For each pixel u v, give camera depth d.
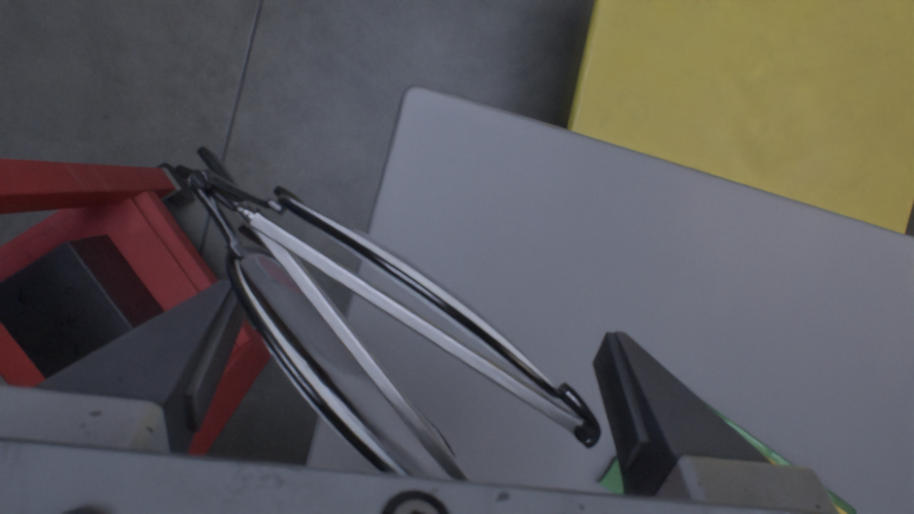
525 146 0.308
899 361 0.352
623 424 0.120
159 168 0.873
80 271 0.672
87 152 0.952
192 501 0.064
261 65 0.970
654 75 0.596
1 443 0.065
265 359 0.817
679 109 0.603
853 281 0.342
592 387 0.329
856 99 0.627
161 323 0.108
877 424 0.356
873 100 0.630
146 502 0.063
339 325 0.128
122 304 0.697
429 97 0.298
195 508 0.063
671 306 0.329
